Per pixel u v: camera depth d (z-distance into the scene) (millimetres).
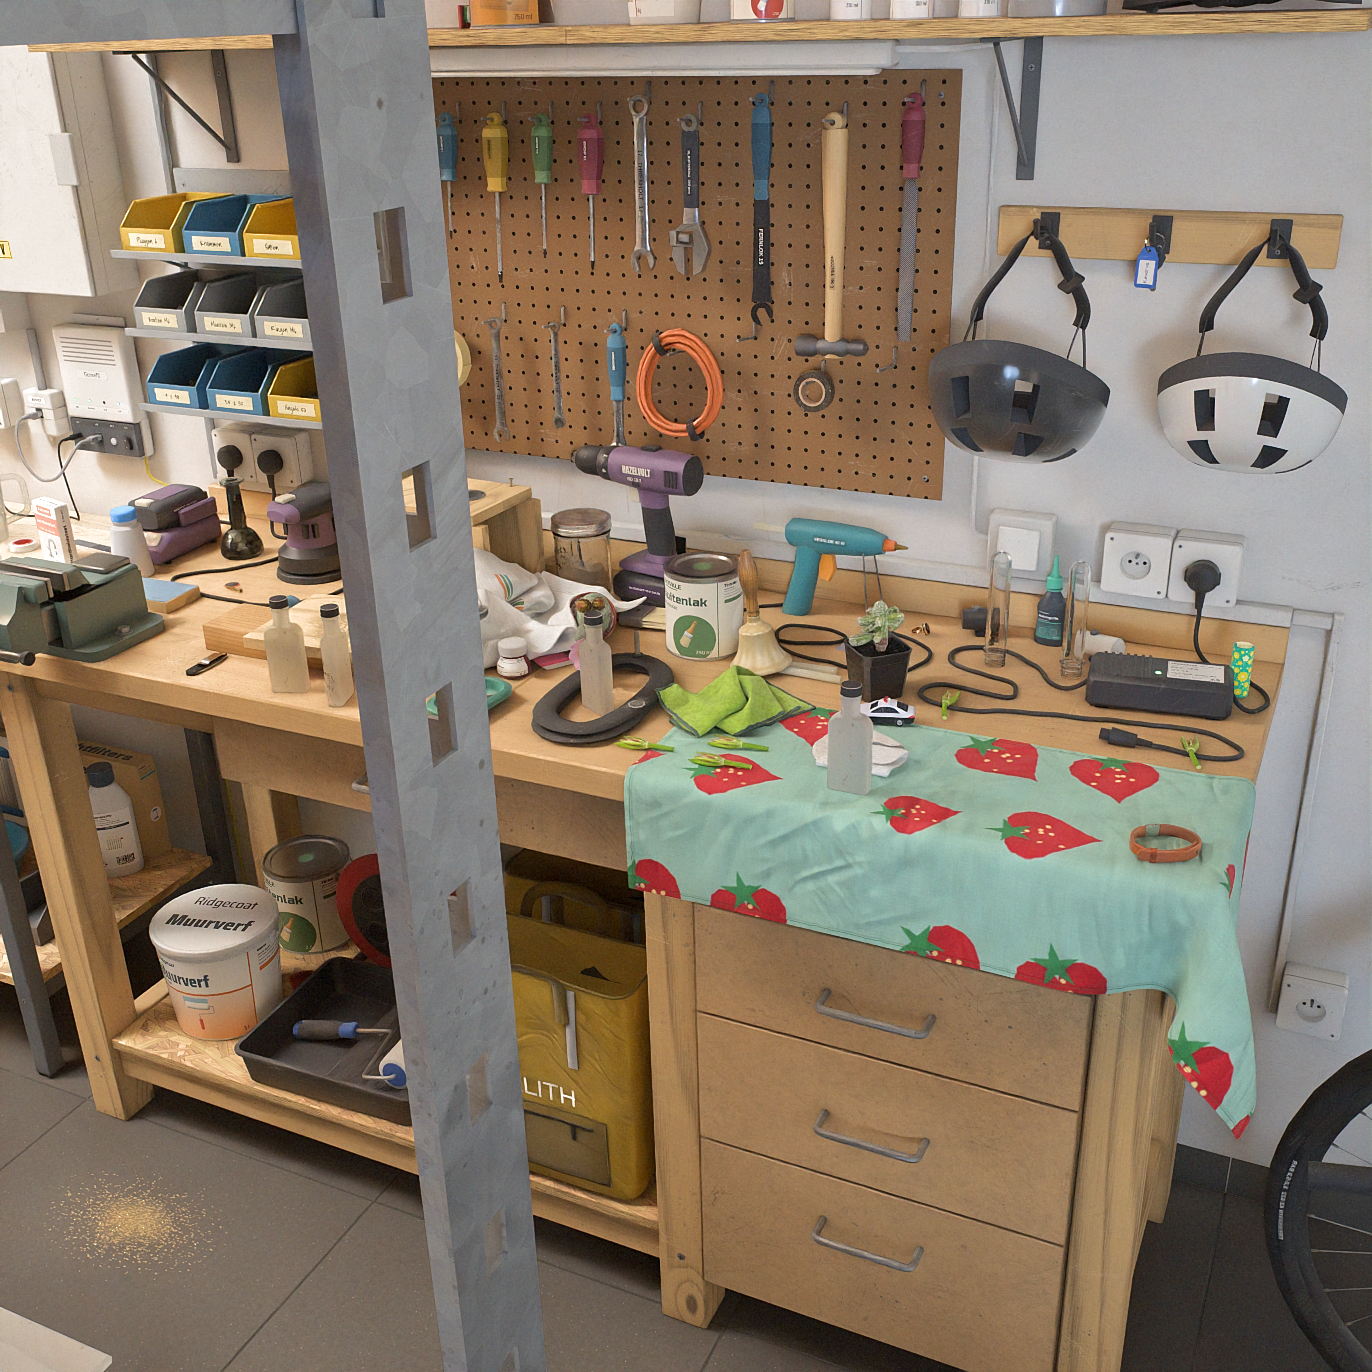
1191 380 1657
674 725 1825
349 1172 2412
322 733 1899
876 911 1629
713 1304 2119
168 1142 2487
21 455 2679
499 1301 398
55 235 2439
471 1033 361
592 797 1801
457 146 2126
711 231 2046
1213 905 1457
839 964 1740
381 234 2290
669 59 1782
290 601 2152
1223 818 1578
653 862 1737
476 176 2167
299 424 2289
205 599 2259
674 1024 1903
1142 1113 1652
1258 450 1654
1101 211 1826
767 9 1730
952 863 1564
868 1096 1799
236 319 2271
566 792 1816
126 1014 2493
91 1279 2220
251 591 2286
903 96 1869
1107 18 1543
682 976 1865
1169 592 1944
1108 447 1954
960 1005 1689
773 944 1770
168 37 230
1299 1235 1855
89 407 2653
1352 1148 2200
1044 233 1827
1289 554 1908
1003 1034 1679
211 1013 2427
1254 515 1908
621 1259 2230
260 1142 2481
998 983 1655
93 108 2399
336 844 2716
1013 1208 1770
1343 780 1992
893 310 1981
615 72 1823
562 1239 2269
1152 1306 2126
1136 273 1791
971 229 1920
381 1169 2416
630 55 1801
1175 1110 2175
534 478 2358
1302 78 1698
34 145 2384
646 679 1951
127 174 2468
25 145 2392
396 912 382
